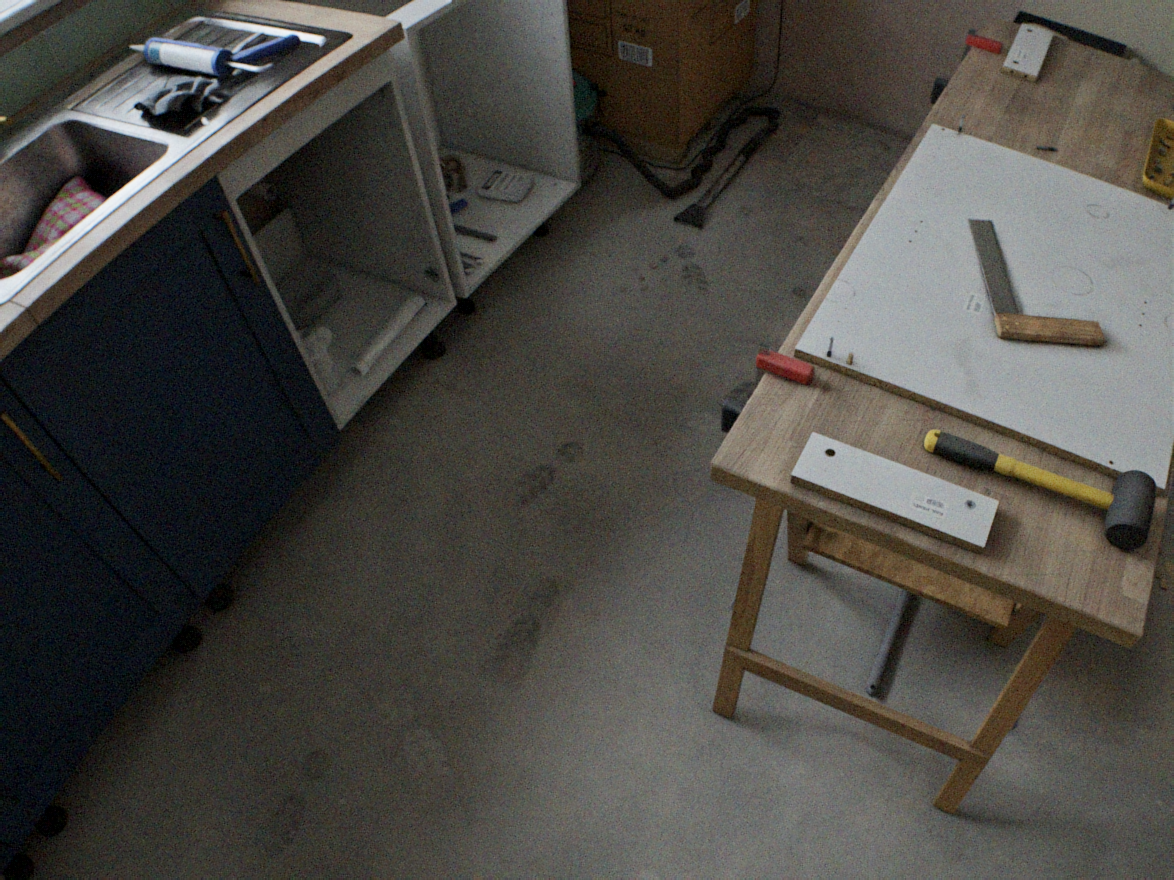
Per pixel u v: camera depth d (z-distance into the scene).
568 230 2.549
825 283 1.305
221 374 1.487
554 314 2.352
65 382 1.168
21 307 1.040
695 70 2.554
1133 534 1.050
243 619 1.804
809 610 1.925
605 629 1.862
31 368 1.101
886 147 2.914
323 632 1.805
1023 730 1.812
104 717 1.486
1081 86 1.730
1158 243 1.414
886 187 1.454
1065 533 1.092
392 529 1.953
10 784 1.314
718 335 2.351
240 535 1.689
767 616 1.909
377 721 1.713
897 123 2.959
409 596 1.867
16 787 1.329
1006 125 1.605
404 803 1.633
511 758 1.698
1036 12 2.446
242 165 1.344
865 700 1.572
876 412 1.173
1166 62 2.400
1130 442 1.160
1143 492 1.064
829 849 1.654
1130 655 1.926
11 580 1.201
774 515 1.357
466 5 2.064
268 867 1.543
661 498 2.052
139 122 1.293
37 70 1.314
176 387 1.397
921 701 1.830
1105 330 1.278
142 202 1.167
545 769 1.693
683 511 2.037
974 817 1.707
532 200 2.371
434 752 1.691
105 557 1.369
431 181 1.857
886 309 1.258
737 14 2.650
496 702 1.757
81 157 1.354
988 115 1.620
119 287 1.196
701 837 1.648
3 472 1.124
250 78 1.370
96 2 1.357
